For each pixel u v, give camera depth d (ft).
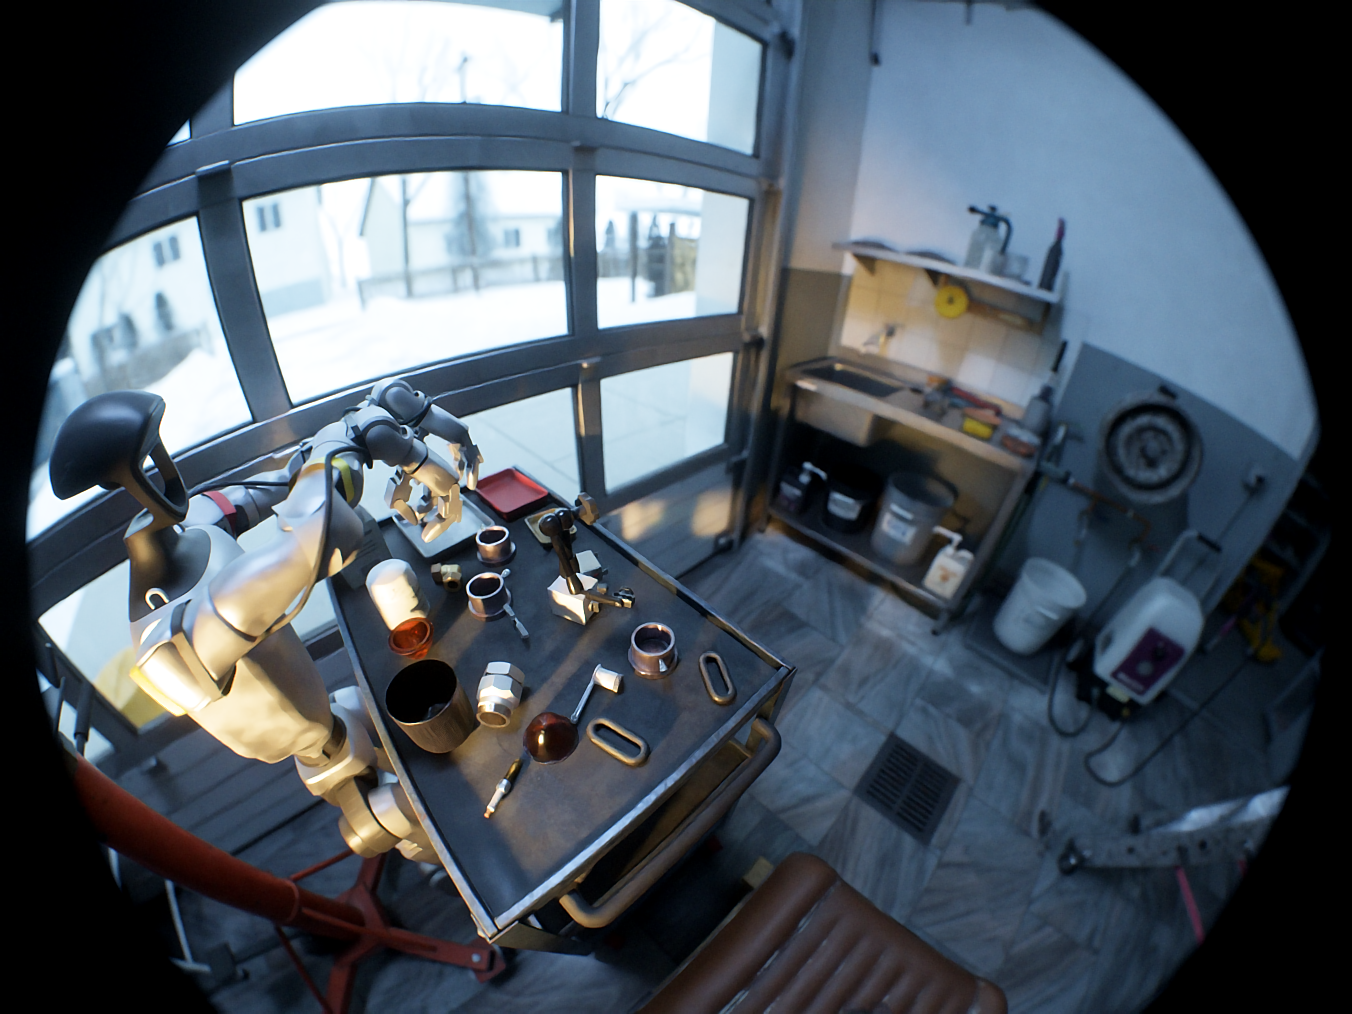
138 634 0.778
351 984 2.002
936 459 6.266
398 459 1.524
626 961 2.794
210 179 1.075
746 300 4.549
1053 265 3.408
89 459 0.576
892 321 5.779
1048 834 3.453
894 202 4.872
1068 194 3.277
